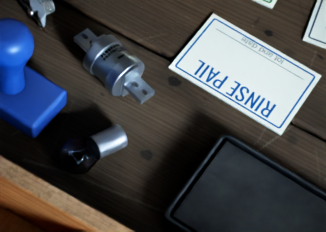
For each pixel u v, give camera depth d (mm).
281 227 512
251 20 613
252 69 588
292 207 521
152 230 514
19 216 497
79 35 566
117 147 531
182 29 601
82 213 460
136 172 535
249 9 619
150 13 605
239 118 566
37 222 489
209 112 566
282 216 516
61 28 588
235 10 617
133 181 531
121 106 560
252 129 563
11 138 537
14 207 490
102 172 532
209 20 607
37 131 527
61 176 527
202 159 546
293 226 514
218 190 521
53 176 526
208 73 581
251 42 601
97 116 553
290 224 514
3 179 467
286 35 610
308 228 514
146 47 593
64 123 548
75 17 595
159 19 603
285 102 576
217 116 565
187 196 516
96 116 553
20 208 486
